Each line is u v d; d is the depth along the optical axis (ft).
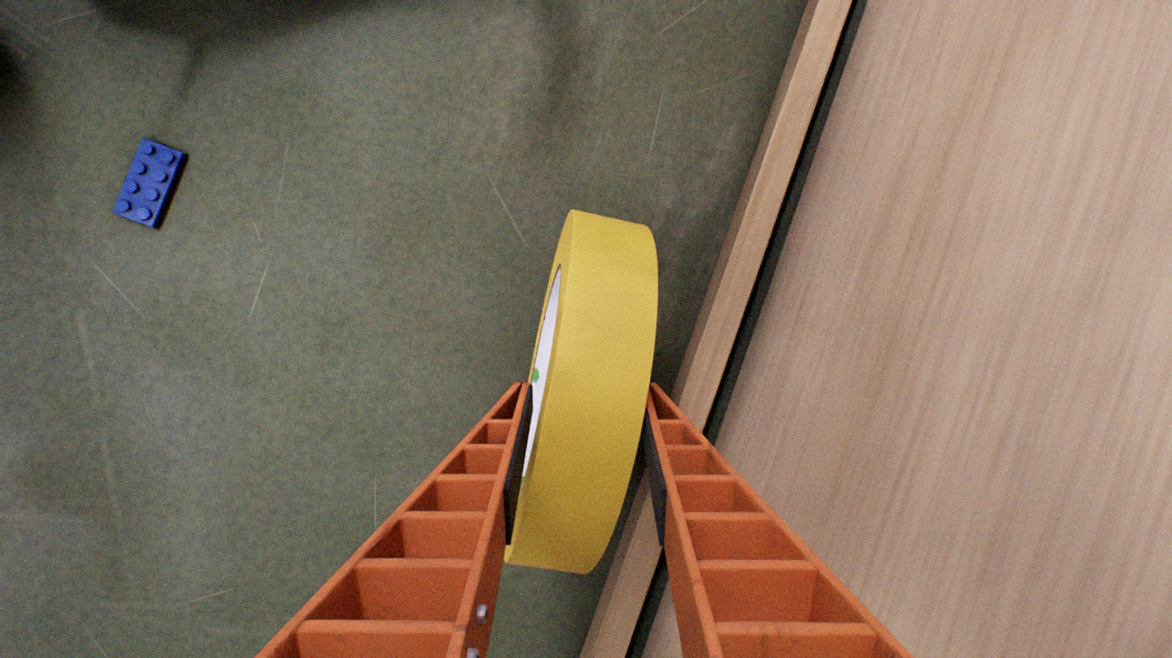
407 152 0.808
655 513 0.409
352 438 0.803
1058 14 0.650
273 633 0.793
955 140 0.699
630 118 0.844
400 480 0.811
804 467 0.725
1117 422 0.512
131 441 0.770
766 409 0.792
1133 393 0.509
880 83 0.804
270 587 0.792
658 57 0.848
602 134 0.839
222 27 0.779
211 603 0.784
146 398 0.772
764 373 0.812
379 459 0.807
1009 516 0.552
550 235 0.832
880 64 0.813
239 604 0.788
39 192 0.755
